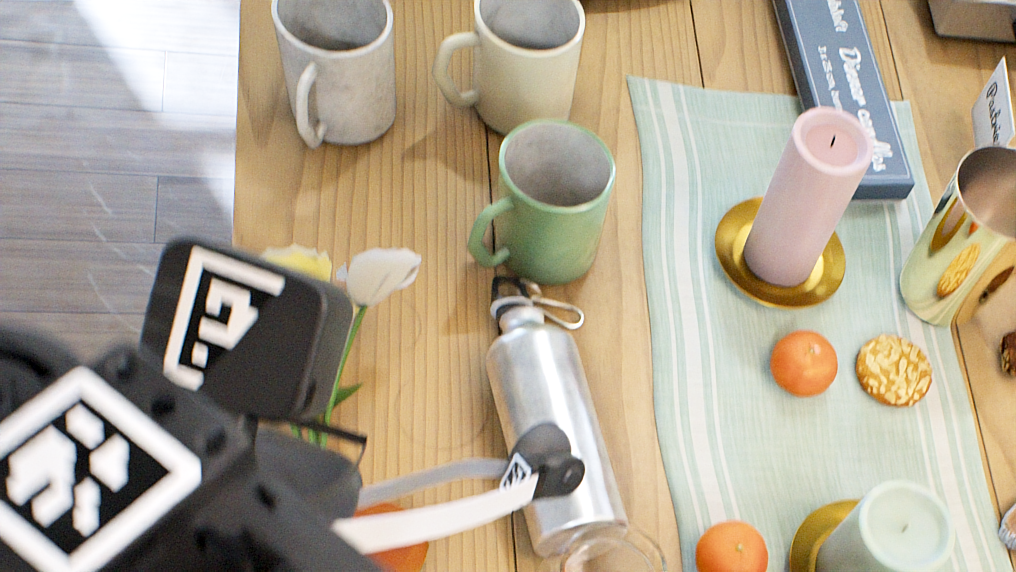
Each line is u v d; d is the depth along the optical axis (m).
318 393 0.332
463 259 0.806
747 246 0.847
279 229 0.781
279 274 0.314
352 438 0.404
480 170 0.838
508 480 0.481
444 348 0.775
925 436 0.838
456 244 0.809
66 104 1.625
